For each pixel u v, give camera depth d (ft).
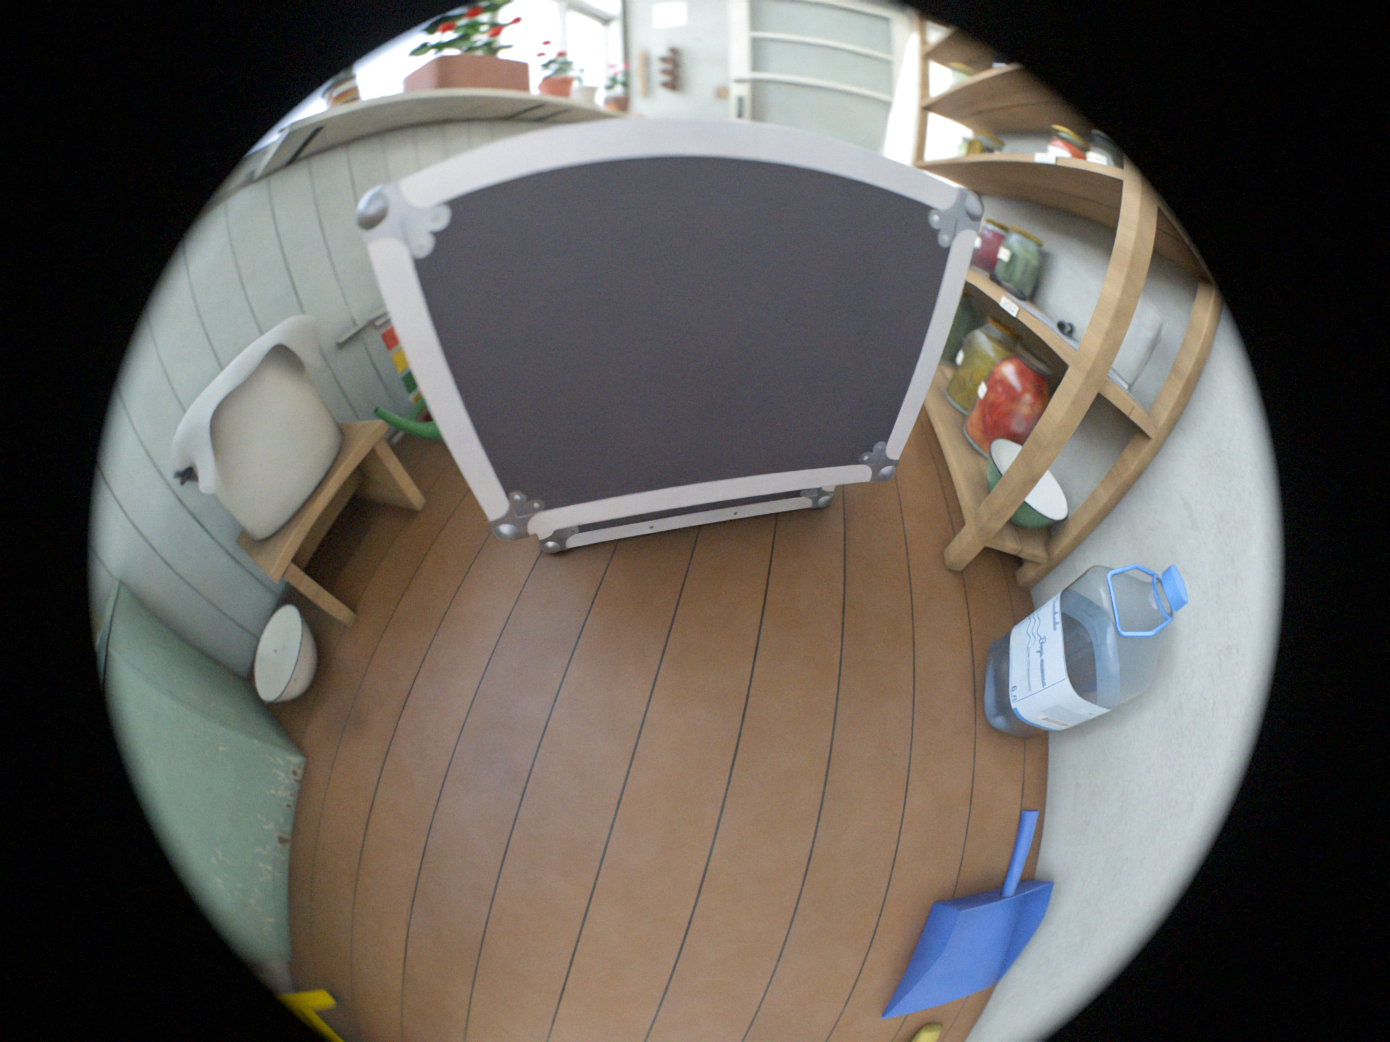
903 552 1.841
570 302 0.667
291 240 0.676
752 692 1.469
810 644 1.578
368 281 1.611
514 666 1.531
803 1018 0.592
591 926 0.914
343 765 1.154
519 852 1.076
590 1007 0.655
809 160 0.432
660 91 2.632
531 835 1.124
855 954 0.776
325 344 1.515
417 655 1.536
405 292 0.503
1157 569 0.638
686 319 0.763
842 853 1.066
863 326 0.823
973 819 1.041
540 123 2.012
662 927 0.926
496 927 0.853
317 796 1.010
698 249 0.619
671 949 0.865
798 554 1.843
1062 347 0.751
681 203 0.521
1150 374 0.524
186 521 0.675
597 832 1.151
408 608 1.683
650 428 1.011
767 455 1.183
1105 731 0.771
